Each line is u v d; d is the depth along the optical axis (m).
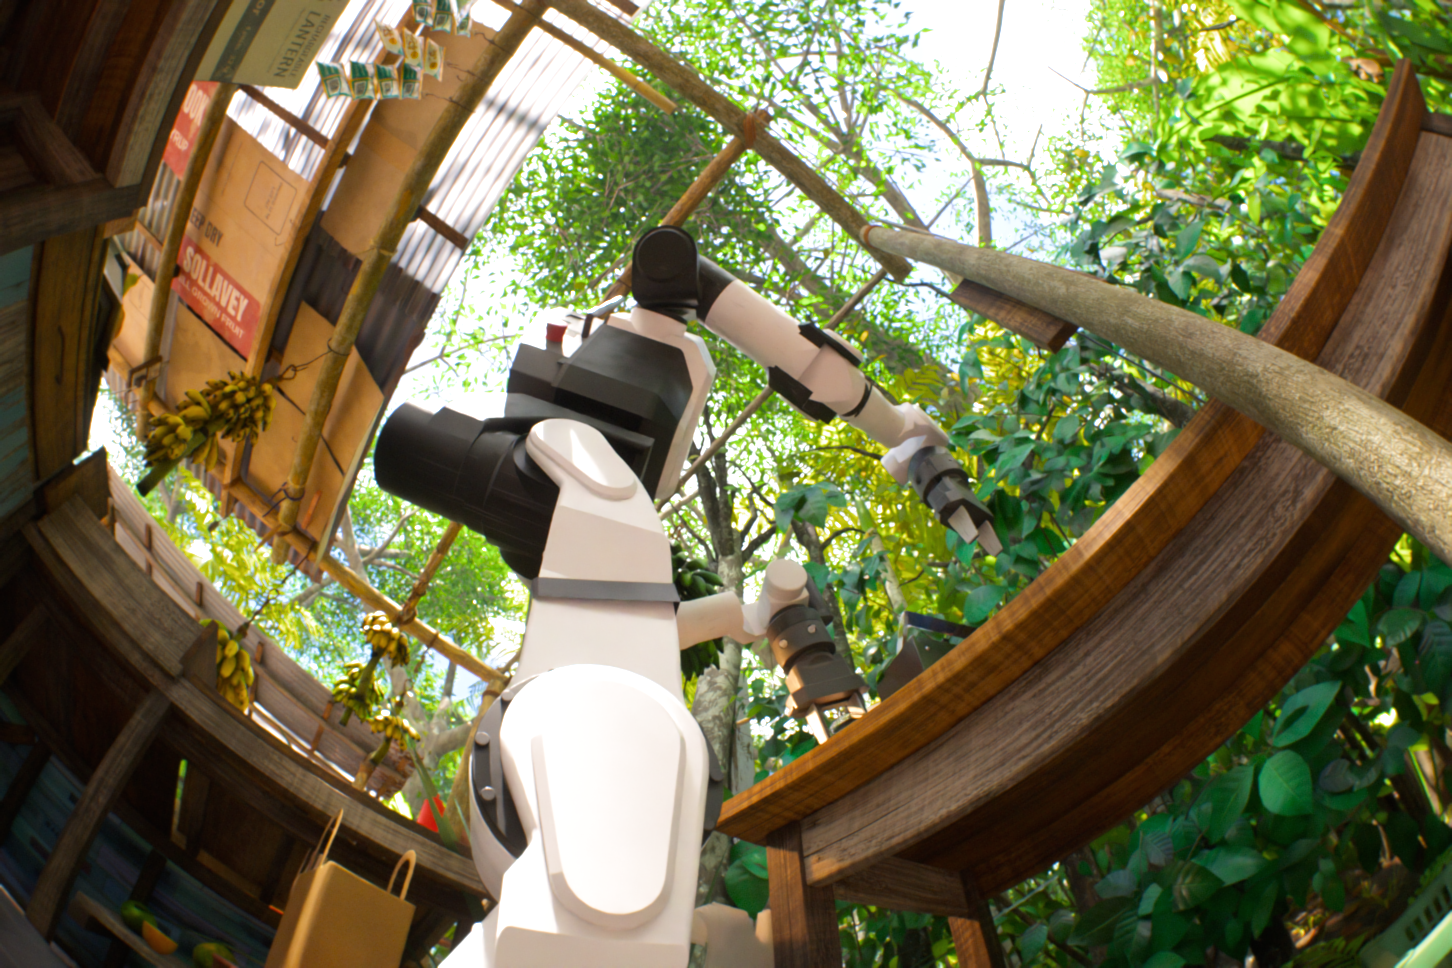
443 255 1.515
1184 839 0.791
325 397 1.586
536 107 1.298
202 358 1.620
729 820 0.539
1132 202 1.971
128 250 1.390
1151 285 1.384
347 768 3.029
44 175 0.268
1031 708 0.410
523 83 1.258
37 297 0.362
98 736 0.696
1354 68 0.726
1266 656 0.466
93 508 0.714
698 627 0.804
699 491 3.874
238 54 0.407
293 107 1.217
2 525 0.397
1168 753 0.522
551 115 1.315
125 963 0.381
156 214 1.330
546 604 0.390
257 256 1.431
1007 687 0.446
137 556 2.458
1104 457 1.410
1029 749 0.385
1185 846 0.777
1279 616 0.445
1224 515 0.340
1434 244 0.161
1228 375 0.273
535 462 0.528
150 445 0.778
